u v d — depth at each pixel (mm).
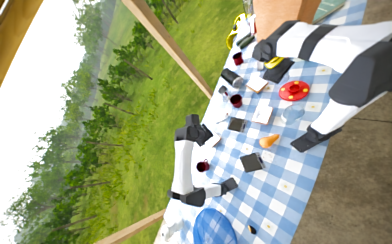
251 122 617
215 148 727
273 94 577
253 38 752
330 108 241
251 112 634
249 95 673
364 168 649
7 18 294
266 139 489
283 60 325
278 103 547
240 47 801
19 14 307
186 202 247
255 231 437
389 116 637
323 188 748
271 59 311
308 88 459
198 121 418
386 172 589
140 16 596
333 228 659
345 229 626
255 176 522
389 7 755
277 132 514
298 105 485
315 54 193
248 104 661
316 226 711
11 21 300
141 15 586
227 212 552
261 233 434
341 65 162
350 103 178
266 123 531
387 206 554
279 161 475
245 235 468
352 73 148
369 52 123
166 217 826
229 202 562
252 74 700
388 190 567
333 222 667
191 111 2146
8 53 315
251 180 528
